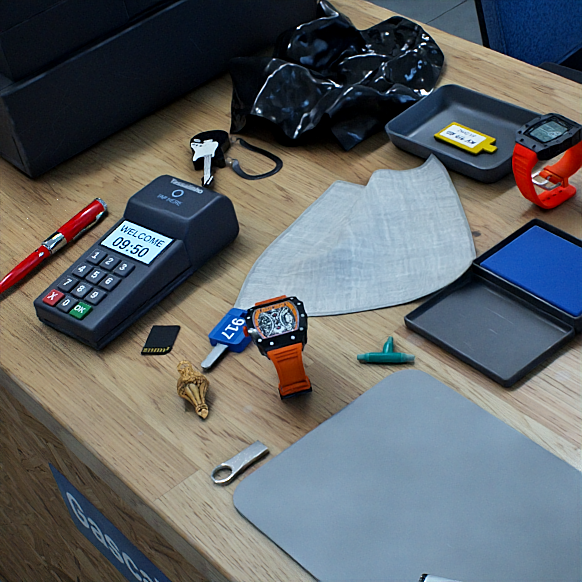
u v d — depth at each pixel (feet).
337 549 2.912
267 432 3.244
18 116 4.181
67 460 4.216
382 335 3.432
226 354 3.493
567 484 2.926
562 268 3.425
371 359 3.346
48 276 3.912
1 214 4.215
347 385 3.316
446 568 2.816
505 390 3.197
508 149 3.936
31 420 4.329
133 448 3.291
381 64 4.371
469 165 3.815
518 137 3.606
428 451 3.080
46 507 4.900
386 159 4.036
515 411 3.138
